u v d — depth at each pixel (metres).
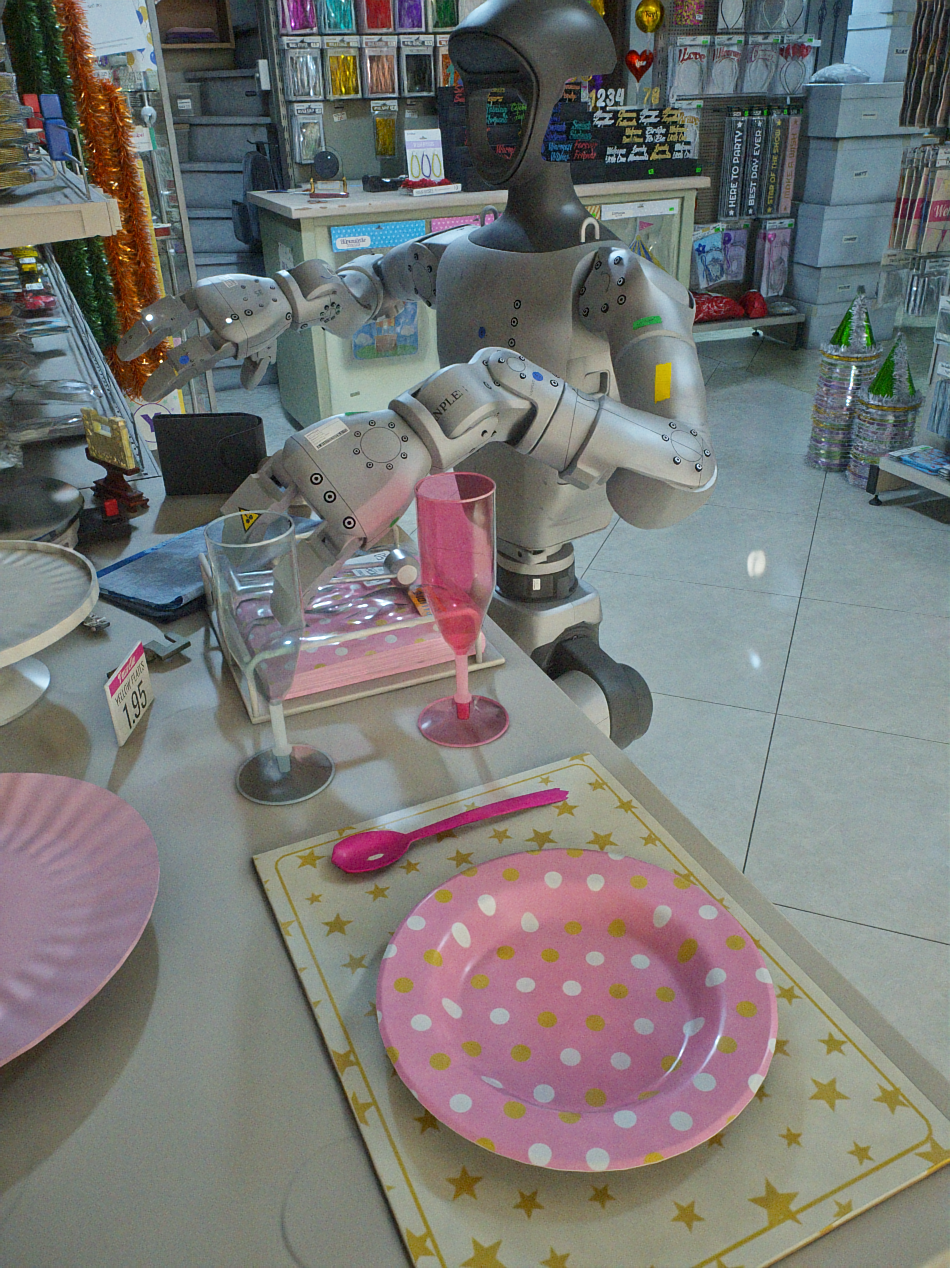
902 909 1.692
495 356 0.695
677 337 0.782
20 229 0.962
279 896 0.527
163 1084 0.434
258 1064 0.441
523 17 0.789
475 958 0.485
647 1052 0.436
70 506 0.928
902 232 3.085
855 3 4.724
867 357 3.329
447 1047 0.425
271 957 0.495
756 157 4.699
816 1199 0.378
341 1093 0.428
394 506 0.640
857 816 1.905
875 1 4.601
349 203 3.374
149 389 0.970
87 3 2.552
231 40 4.977
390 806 0.596
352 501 0.632
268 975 0.485
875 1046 0.437
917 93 2.917
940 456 3.097
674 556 2.953
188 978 0.485
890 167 4.807
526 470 0.947
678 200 3.902
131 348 0.982
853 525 3.119
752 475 3.529
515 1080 0.426
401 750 0.646
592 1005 0.459
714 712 2.227
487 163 0.887
